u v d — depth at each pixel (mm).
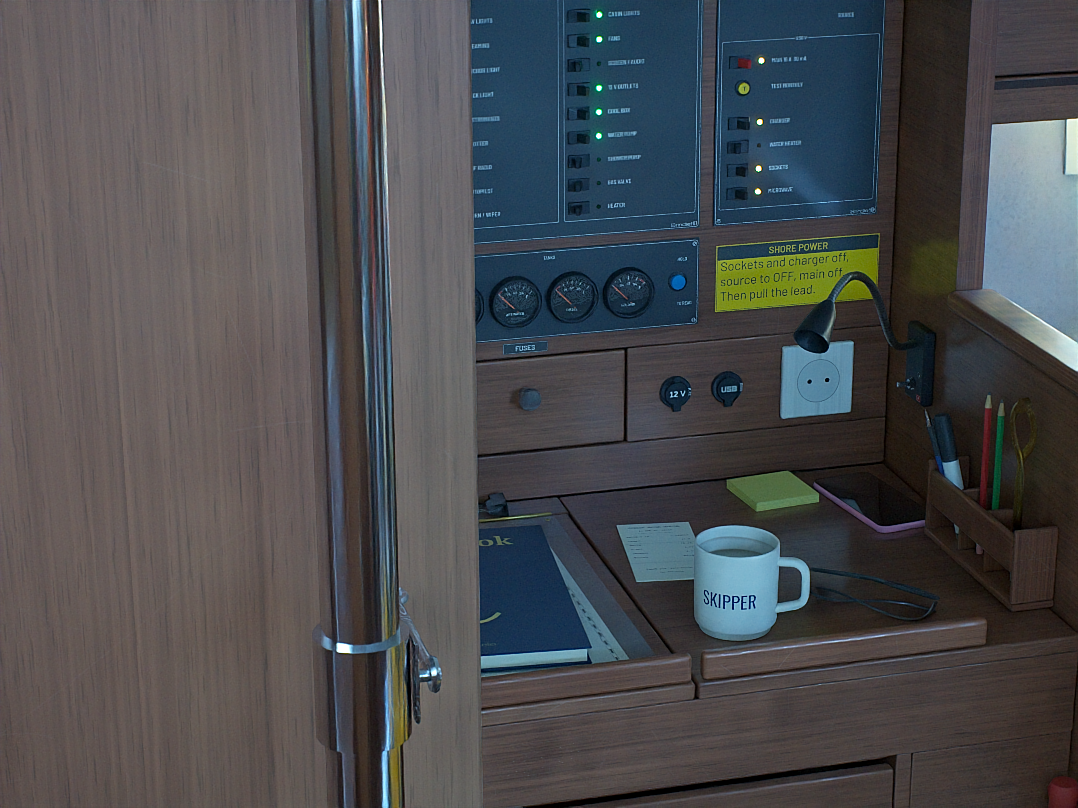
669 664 2147
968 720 2256
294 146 983
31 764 1041
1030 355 2285
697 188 2525
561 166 2477
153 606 1032
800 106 2526
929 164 2504
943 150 2466
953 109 2433
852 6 2505
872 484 2606
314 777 1079
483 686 2104
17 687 1027
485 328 2513
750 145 2525
